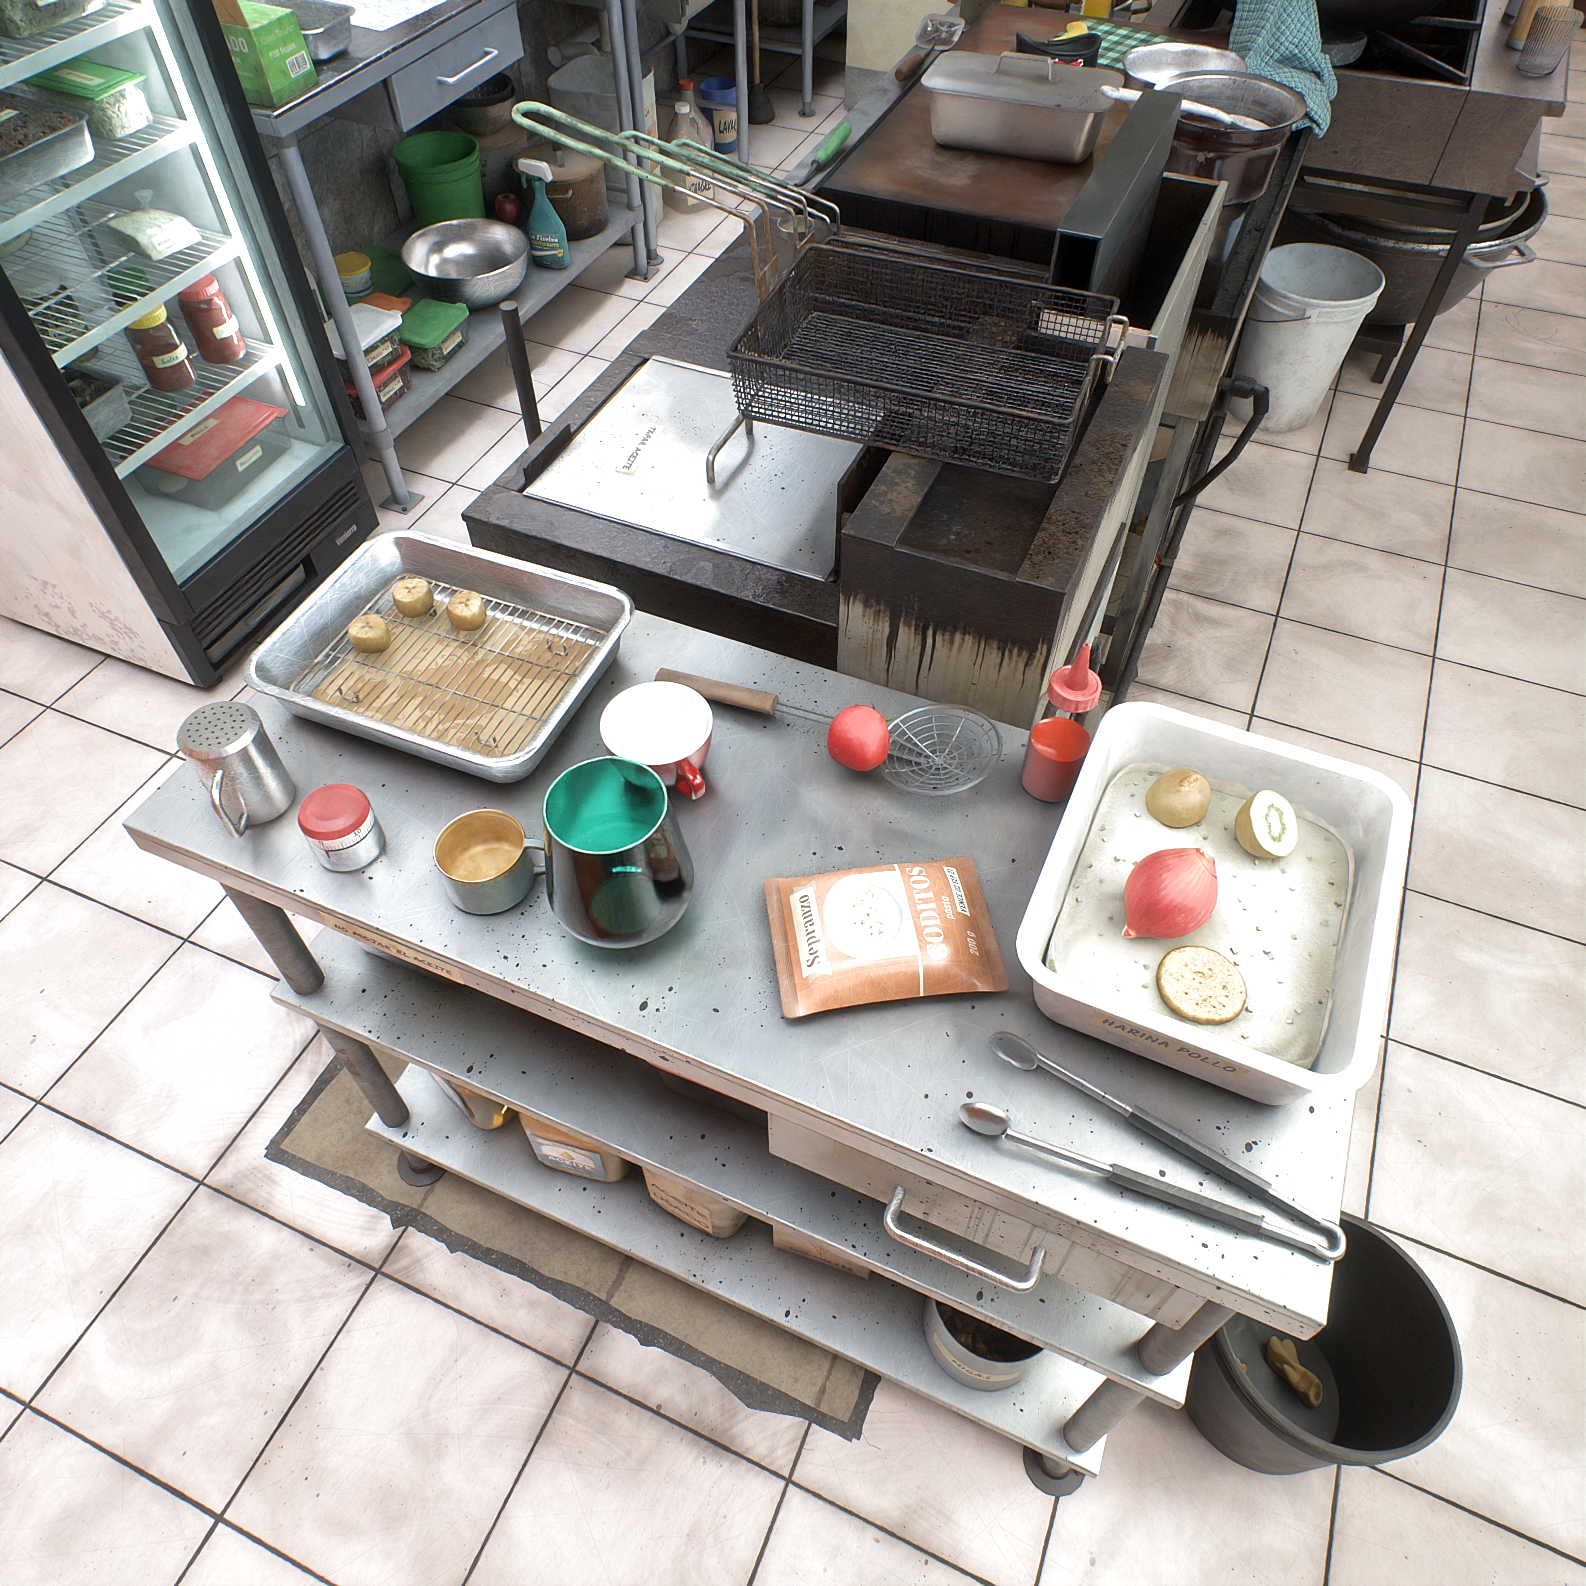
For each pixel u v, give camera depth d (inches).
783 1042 37.05
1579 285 137.92
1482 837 86.36
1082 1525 58.86
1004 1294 44.90
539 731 42.18
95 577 87.99
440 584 49.51
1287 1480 60.14
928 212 74.56
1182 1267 32.82
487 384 125.39
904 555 44.16
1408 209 97.89
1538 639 99.82
